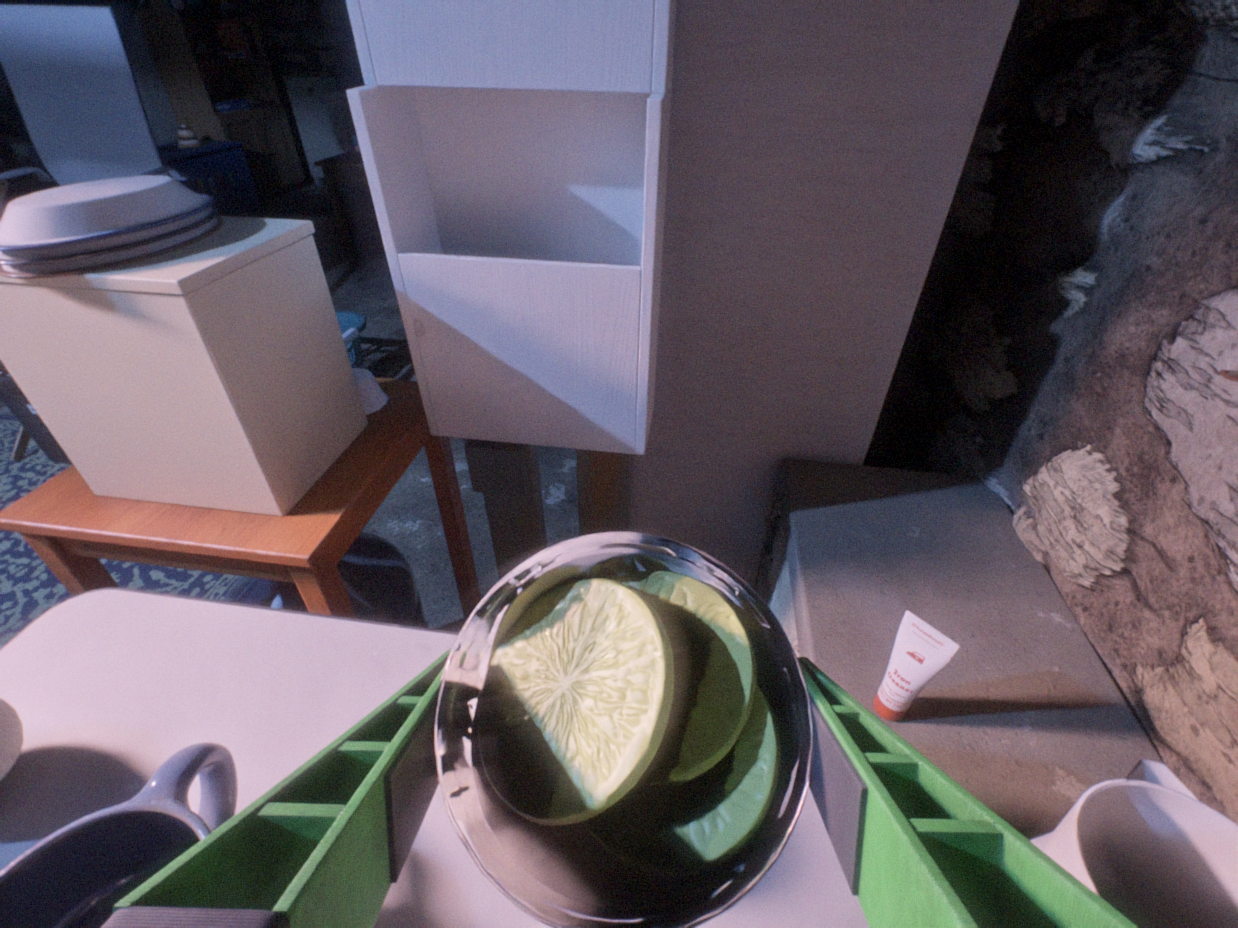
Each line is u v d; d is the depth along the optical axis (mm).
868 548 763
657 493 1023
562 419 675
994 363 879
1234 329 496
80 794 337
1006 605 689
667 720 101
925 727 566
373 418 743
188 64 3939
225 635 427
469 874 308
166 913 61
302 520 587
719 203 726
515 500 929
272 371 553
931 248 722
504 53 485
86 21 2008
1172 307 577
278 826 76
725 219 736
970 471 916
